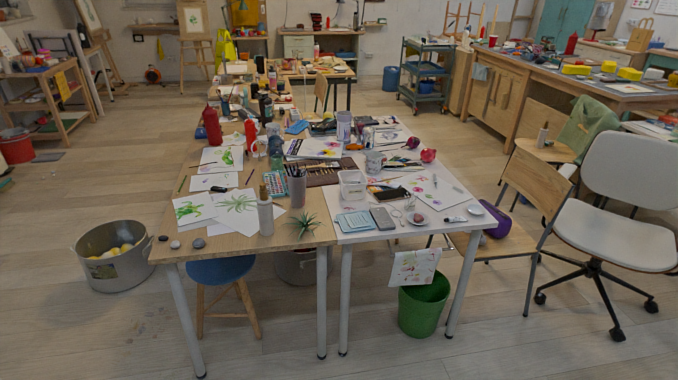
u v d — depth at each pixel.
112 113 4.563
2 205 2.775
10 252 2.322
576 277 2.009
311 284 2.114
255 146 1.949
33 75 3.294
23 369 1.650
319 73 3.165
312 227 1.385
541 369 1.691
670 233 1.815
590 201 2.960
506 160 3.588
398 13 6.039
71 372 1.642
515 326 1.895
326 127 2.102
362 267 2.256
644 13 4.599
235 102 2.675
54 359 1.695
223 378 1.629
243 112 2.369
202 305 1.701
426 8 6.082
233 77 3.254
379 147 2.029
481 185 3.155
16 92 3.710
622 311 1.993
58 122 3.540
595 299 2.063
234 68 3.477
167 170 3.298
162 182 3.112
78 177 3.162
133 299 2.009
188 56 5.778
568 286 2.146
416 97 4.640
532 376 1.661
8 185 2.983
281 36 5.884
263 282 2.134
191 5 4.944
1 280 2.114
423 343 1.799
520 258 2.351
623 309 2.004
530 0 6.335
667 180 1.836
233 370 1.662
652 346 1.806
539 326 1.898
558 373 1.677
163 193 2.960
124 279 2.024
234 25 5.576
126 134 3.995
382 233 1.361
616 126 2.318
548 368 1.696
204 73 5.949
